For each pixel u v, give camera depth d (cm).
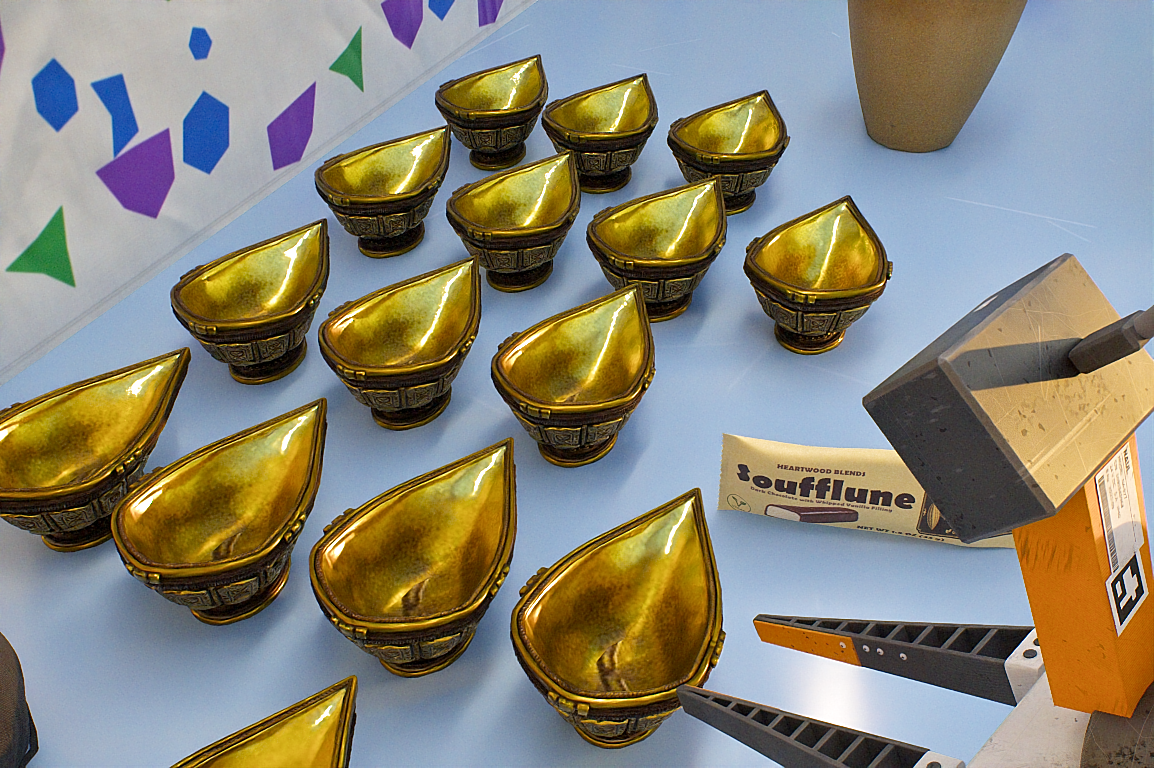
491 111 90.7
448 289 72.9
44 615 57.9
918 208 89.9
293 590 59.0
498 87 99.0
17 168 70.3
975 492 28.5
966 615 57.1
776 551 60.7
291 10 90.2
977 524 28.9
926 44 89.0
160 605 58.3
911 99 93.0
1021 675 38.3
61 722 52.8
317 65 94.9
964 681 40.4
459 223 77.1
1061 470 27.7
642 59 114.9
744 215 89.5
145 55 77.5
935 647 41.0
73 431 63.6
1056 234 86.4
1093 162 95.6
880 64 92.4
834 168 95.5
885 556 60.3
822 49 116.2
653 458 66.7
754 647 55.6
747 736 41.9
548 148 99.3
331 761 45.0
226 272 74.3
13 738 47.0
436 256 85.2
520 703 53.2
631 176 94.6
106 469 57.7
